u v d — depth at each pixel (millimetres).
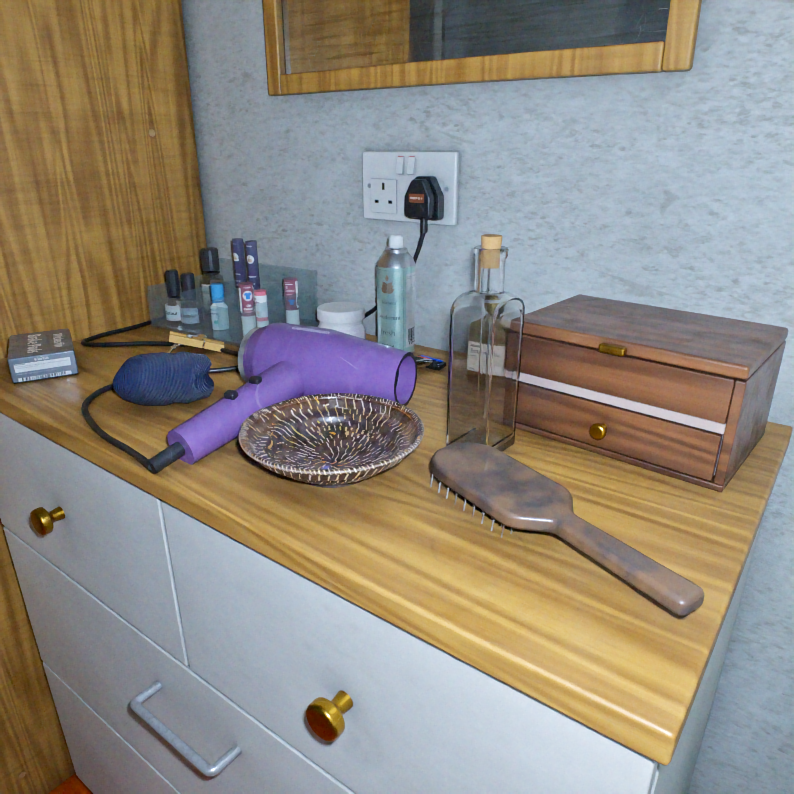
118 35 872
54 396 673
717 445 473
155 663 654
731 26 545
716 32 553
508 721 357
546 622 353
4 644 940
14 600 938
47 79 813
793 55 525
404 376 625
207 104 974
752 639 704
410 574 393
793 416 611
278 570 454
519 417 587
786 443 565
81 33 832
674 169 609
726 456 472
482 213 748
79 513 654
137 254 973
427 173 766
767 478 504
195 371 632
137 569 607
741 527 440
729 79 558
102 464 563
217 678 573
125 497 573
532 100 671
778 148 552
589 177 660
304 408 566
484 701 364
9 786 997
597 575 392
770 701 713
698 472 489
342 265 906
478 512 460
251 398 562
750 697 727
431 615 360
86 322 932
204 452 528
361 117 809
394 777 446
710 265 615
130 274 972
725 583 383
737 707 741
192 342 799
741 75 552
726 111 567
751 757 749
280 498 478
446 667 376
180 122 980
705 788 802
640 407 507
